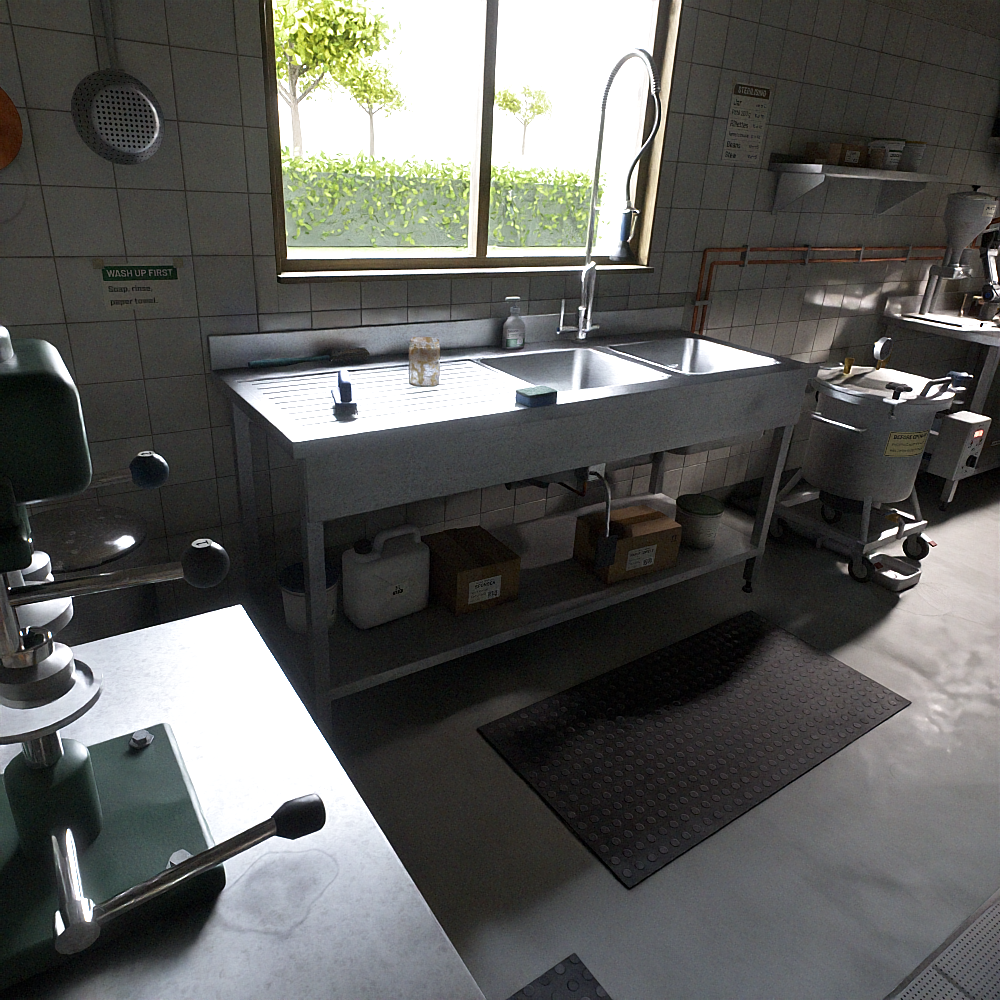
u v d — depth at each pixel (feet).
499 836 5.688
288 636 6.784
